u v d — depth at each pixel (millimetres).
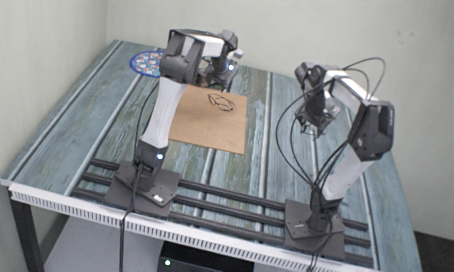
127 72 1792
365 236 1226
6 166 1371
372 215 1301
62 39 1566
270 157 1460
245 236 1169
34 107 1484
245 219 1224
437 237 2536
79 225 1985
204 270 1725
